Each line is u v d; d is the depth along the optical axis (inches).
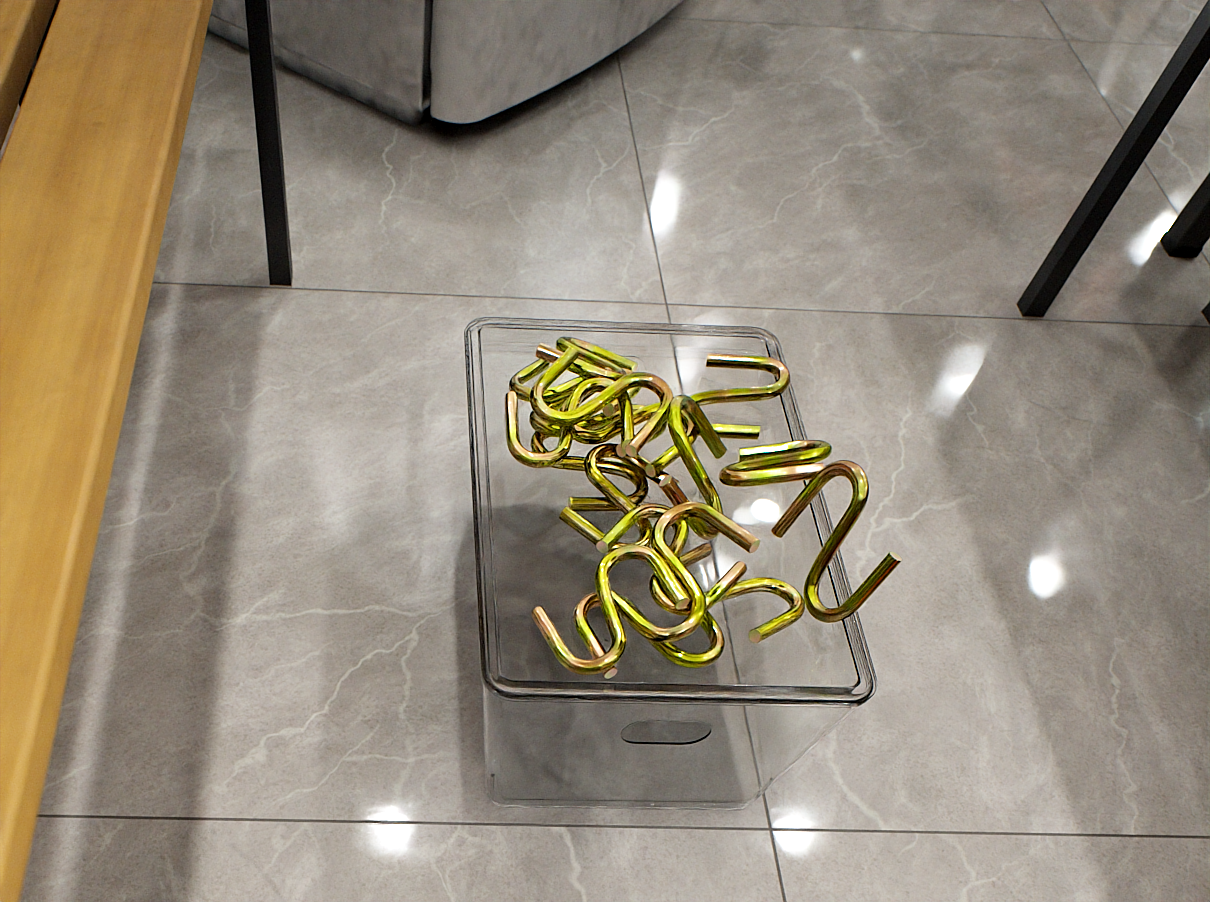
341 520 39.44
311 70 55.13
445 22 47.44
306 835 32.57
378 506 39.91
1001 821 34.16
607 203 51.04
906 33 61.58
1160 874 33.45
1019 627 38.47
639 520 28.89
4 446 15.85
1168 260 51.03
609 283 47.78
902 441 43.33
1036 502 41.89
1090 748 35.84
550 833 33.06
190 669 35.57
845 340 46.55
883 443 43.21
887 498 41.56
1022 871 33.25
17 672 13.75
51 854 31.79
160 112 20.80
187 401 42.33
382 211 49.74
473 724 35.02
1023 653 37.84
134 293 18.02
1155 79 60.28
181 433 41.37
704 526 28.94
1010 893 32.82
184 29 22.51
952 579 39.52
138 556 38.01
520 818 33.28
